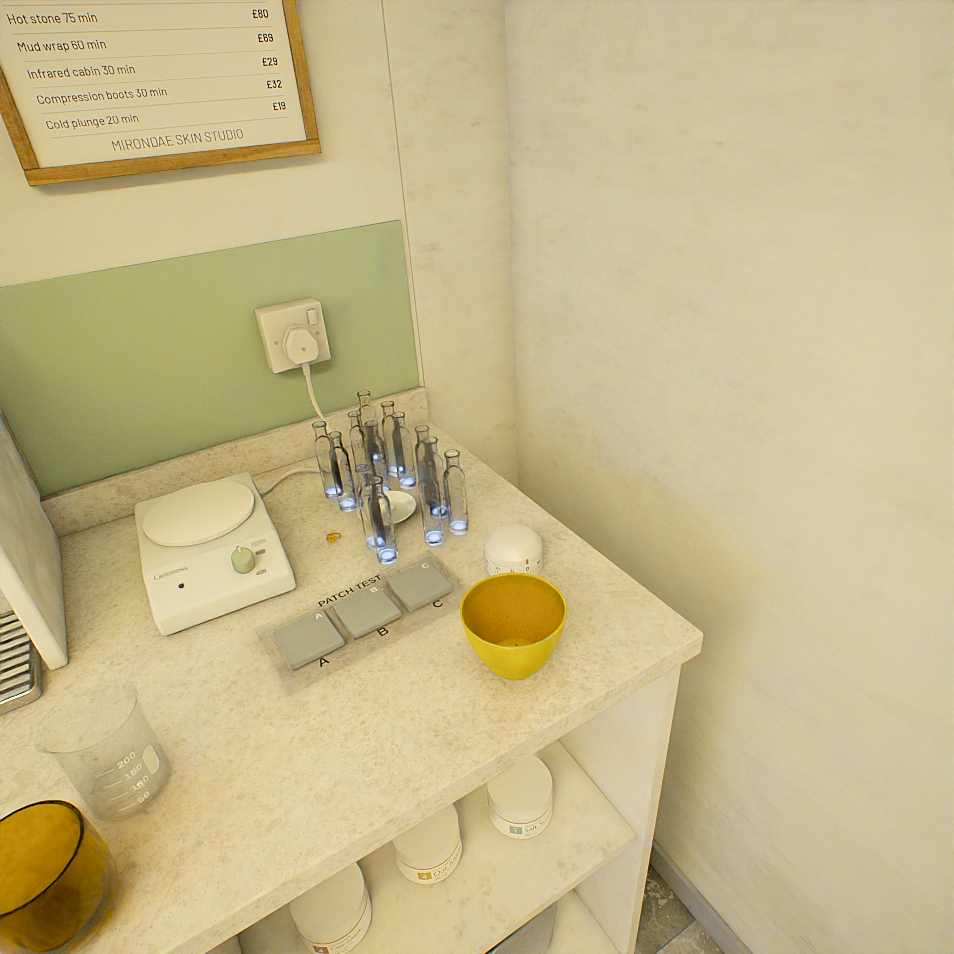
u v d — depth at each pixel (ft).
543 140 2.956
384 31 2.684
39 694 2.064
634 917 3.258
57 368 2.589
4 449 2.411
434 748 1.824
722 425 2.584
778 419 2.346
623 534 3.417
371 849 1.673
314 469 3.171
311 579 2.490
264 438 3.136
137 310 2.647
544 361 3.533
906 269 1.817
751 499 2.579
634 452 3.117
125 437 2.839
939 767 2.238
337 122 2.742
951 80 1.591
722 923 3.788
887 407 1.989
